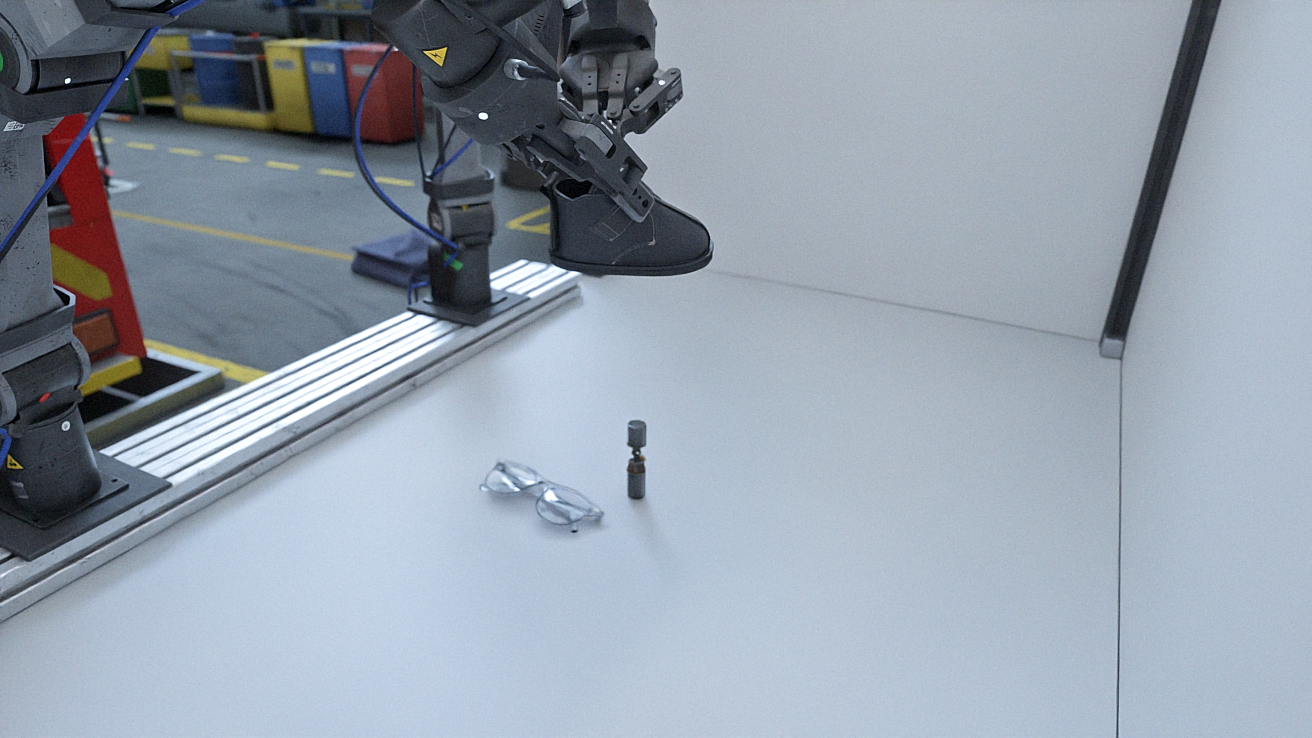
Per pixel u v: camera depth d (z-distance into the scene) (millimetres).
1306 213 431
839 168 1323
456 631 662
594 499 835
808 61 1282
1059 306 1249
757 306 1340
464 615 679
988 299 1294
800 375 1109
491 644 650
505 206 4889
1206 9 1015
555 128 525
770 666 637
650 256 625
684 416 998
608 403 1023
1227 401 505
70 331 692
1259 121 607
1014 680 629
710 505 830
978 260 1279
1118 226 1172
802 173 1354
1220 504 464
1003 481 883
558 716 589
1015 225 1235
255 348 2984
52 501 704
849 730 584
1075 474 899
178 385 2575
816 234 1383
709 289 1407
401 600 693
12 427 655
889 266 1347
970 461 919
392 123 6392
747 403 1032
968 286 1301
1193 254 767
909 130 1253
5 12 495
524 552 755
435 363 1077
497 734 573
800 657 646
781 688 617
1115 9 1077
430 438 936
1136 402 916
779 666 637
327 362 1016
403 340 1082
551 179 620
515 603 694
